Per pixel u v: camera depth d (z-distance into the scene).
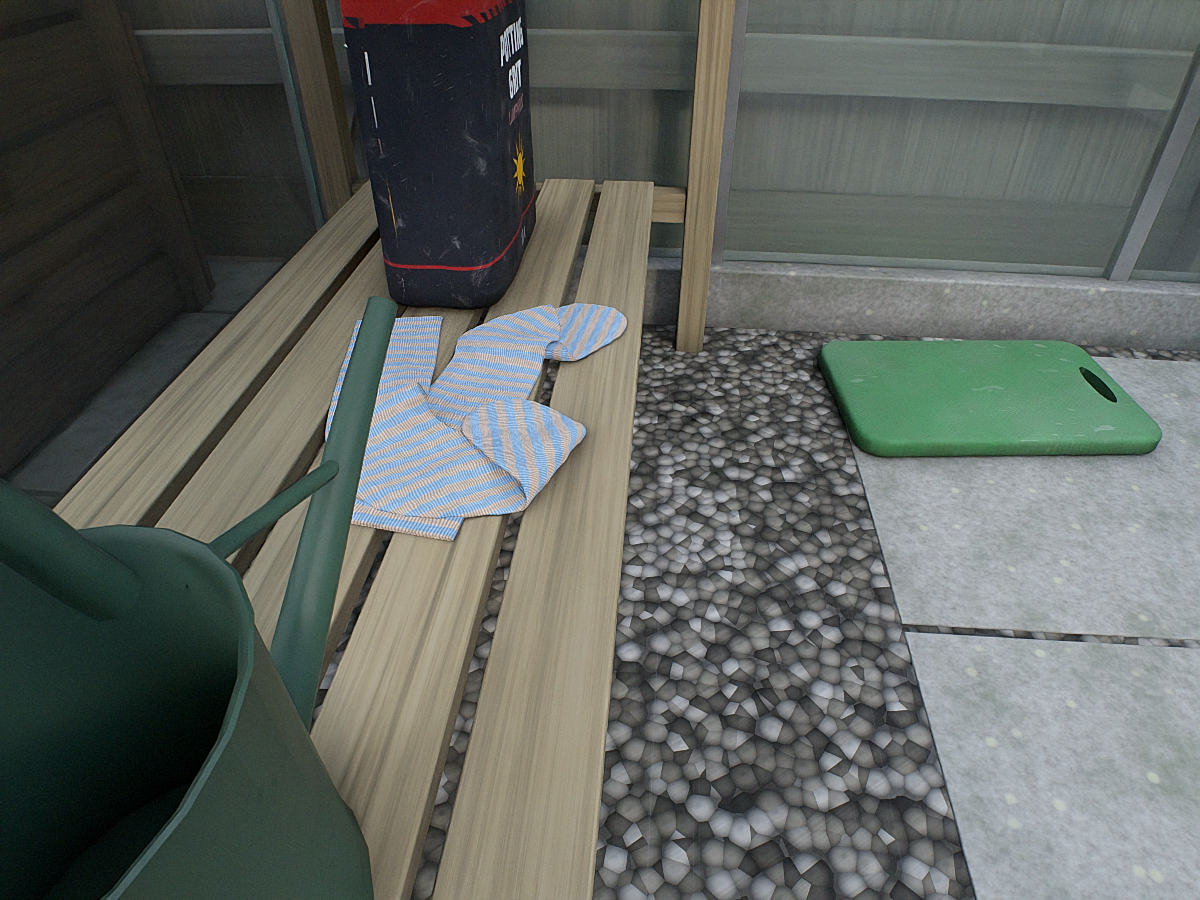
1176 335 1.136
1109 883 0.541
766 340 1.167
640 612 0.747
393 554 0.458
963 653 0.705
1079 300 1.116
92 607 0.214
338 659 0.702
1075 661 0.697
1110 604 0.750
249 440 0.547
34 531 0.188
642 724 0.650
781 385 1.068
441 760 0.361
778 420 1.002
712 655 0.707
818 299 1.154
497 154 0.639
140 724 0.301
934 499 0.876
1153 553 0.806
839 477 0.910
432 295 0.688
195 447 0.541
